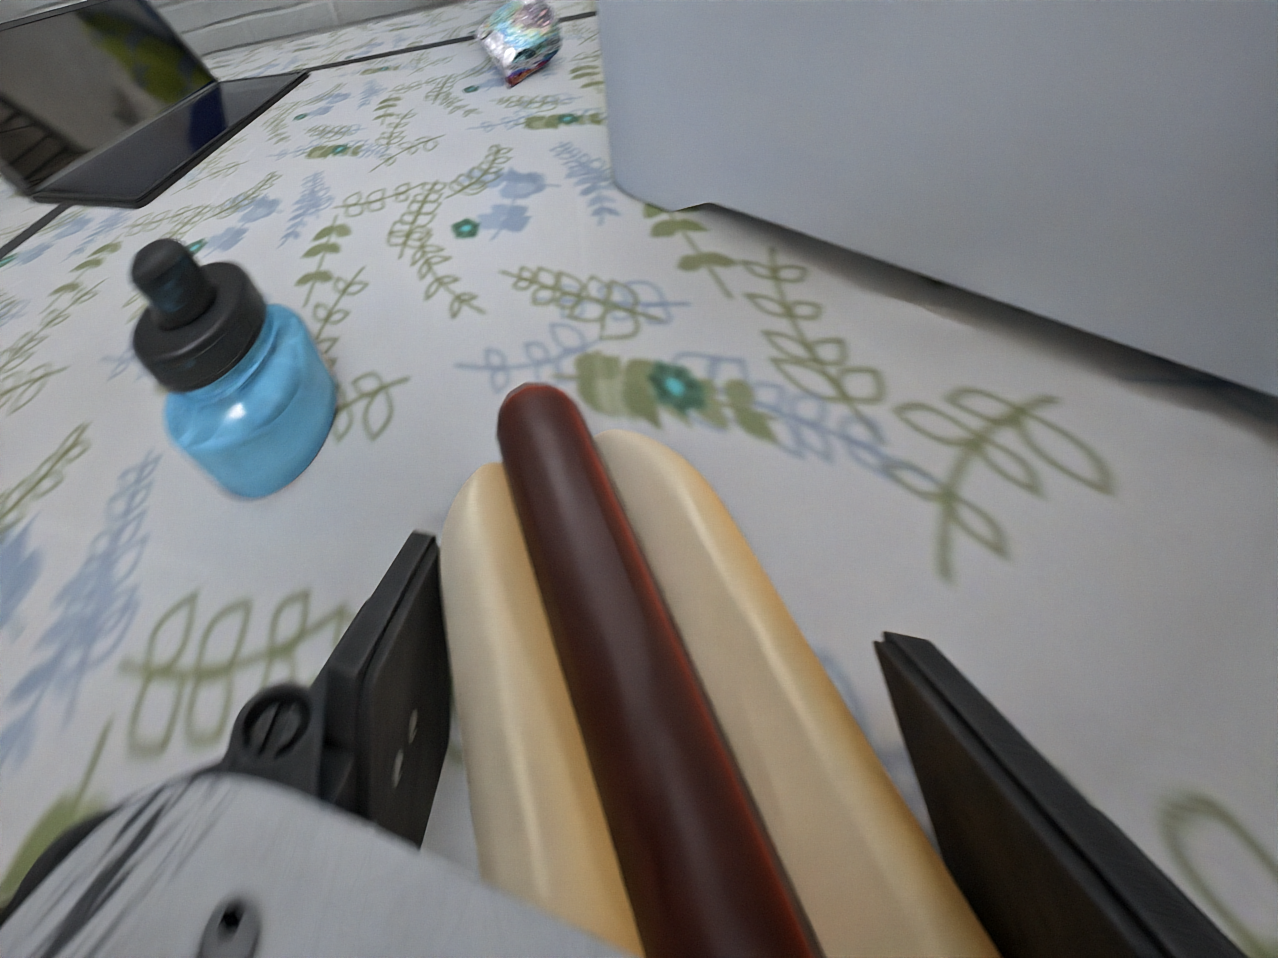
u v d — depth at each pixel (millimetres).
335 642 100
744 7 128
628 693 62
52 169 416
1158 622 77
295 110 440
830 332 132
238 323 116
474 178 253
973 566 87
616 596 69
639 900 52
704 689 64
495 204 227
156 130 476
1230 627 75
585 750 63
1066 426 101
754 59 132
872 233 130
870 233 131
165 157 394
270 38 1065
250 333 120
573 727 64
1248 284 83
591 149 249
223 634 106
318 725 54
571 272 176
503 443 92
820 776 53
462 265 194
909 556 90
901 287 138
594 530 75
